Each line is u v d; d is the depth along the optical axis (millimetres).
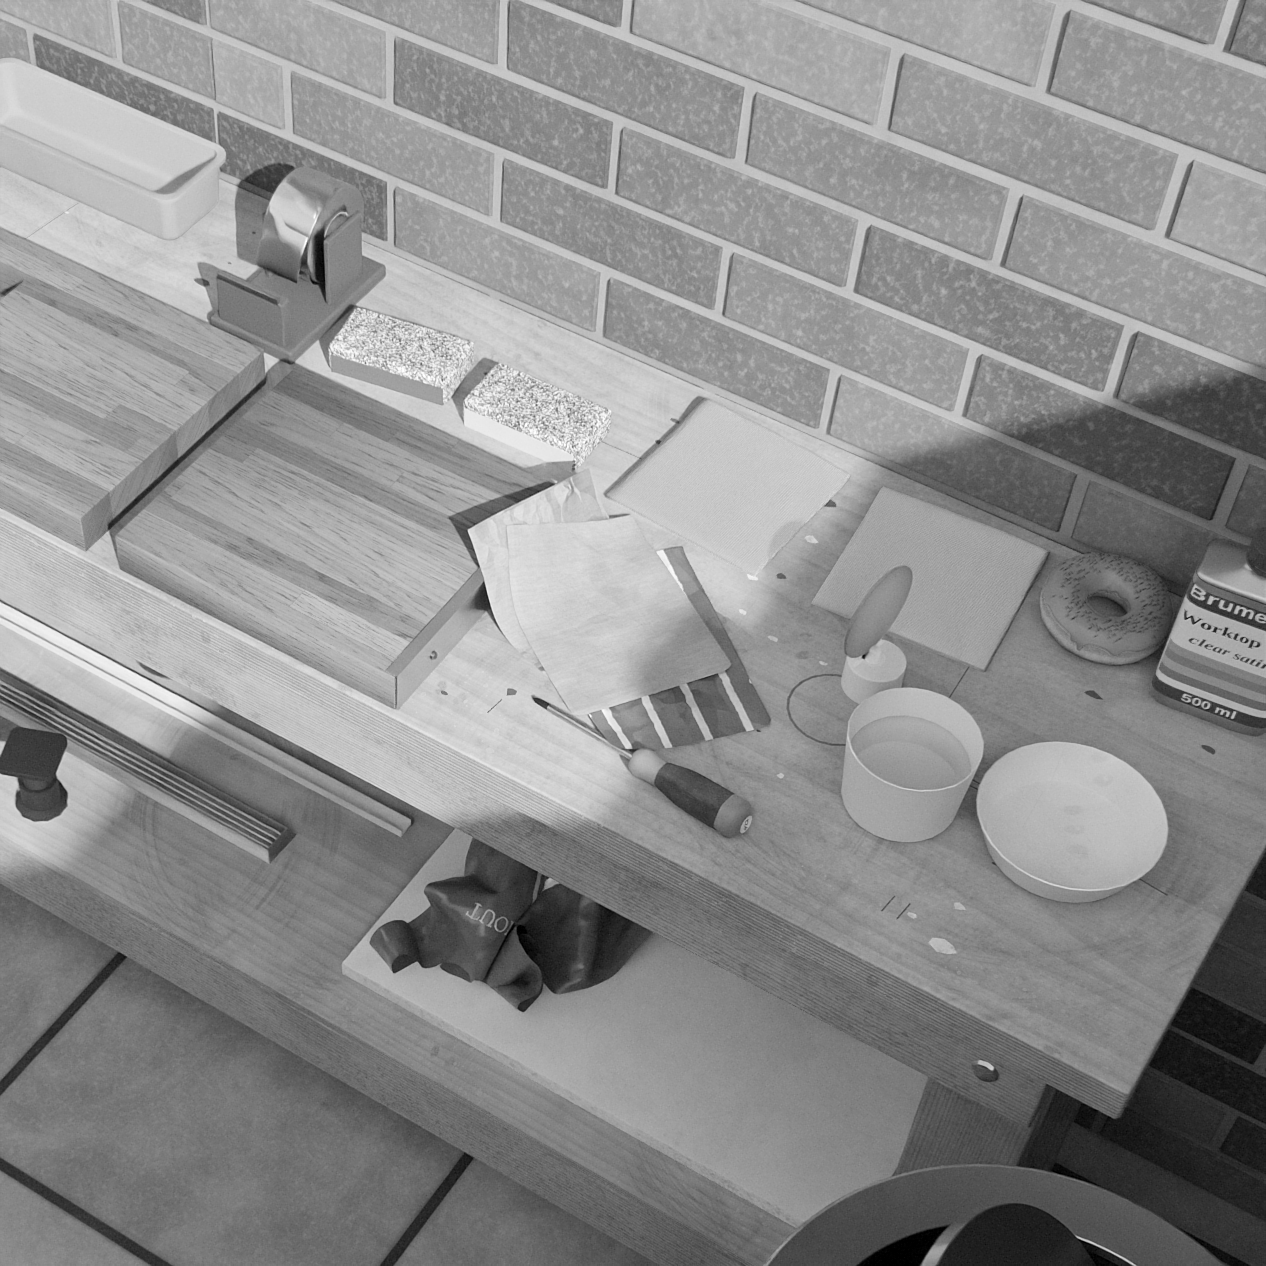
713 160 1807
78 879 2291
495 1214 2324
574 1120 2130
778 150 1761
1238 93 1518
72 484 1828
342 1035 2199
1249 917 2042
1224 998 2140
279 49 1985
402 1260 2290
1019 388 1785
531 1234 2311
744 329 1909
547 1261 2292
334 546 1792
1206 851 1674
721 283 1889
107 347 1931
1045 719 1749
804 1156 2091
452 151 1952
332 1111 2393
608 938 2232
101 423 1873
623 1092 2129
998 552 1848
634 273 1931
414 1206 2327
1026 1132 1738
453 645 1778
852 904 1637
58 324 1947
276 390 1902
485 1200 2333
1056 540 1875
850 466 1917
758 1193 2067
